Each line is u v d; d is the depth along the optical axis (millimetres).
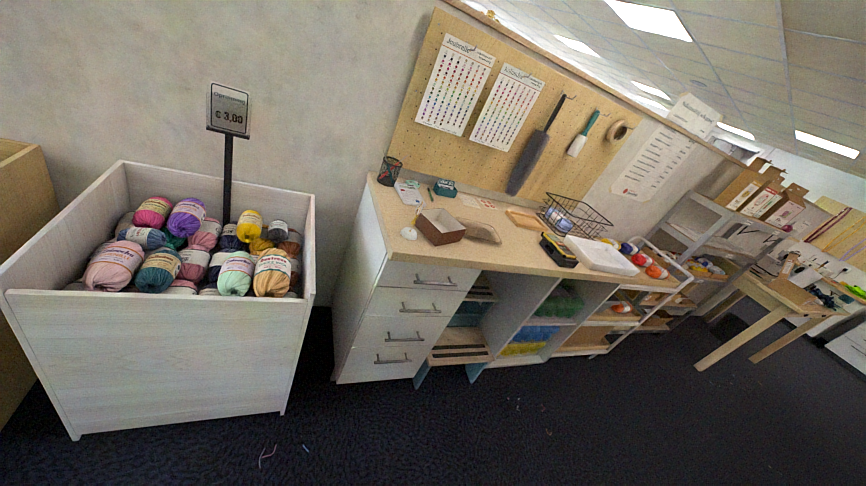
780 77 2445
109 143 985
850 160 3947
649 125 1596
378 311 1091
